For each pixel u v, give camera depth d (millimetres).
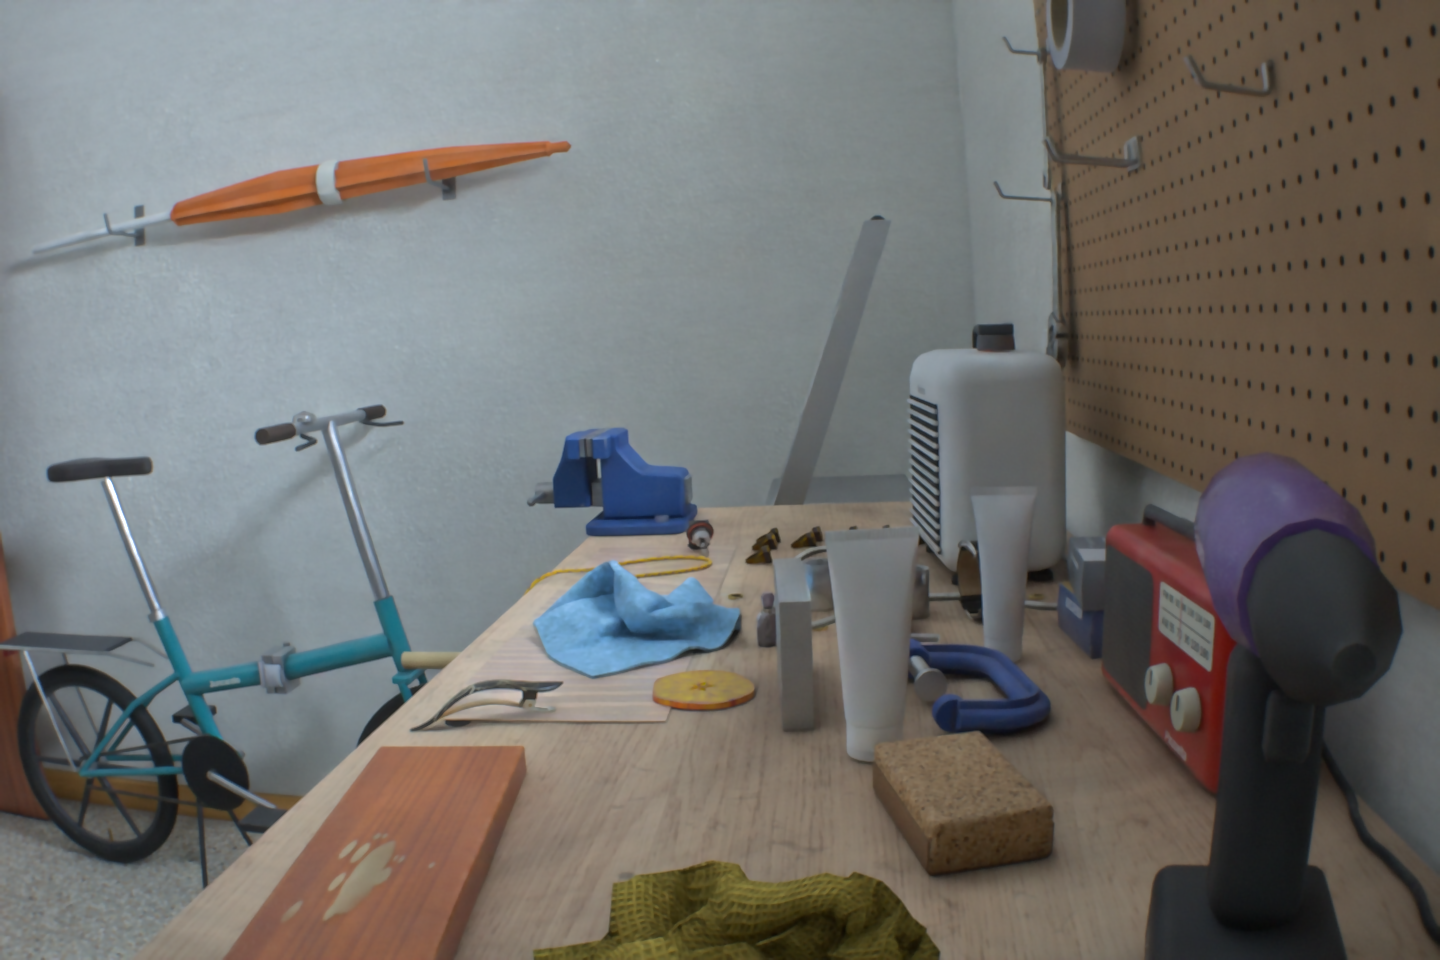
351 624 2429
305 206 2203
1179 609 574
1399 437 461
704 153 2189
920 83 2120
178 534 2447
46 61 2302
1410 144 415
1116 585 694
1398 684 497
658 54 2165
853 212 2177
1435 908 377
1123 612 679
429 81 2221
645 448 2296
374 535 2390
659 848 535
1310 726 307
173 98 2283
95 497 2460
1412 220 426
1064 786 572
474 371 2309
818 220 2187
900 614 623
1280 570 266
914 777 535
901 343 2209
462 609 2394
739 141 2178
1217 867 338
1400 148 426
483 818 534
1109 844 497
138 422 2415
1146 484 1013
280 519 2409
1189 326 793
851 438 2249
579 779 628
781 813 570
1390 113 430
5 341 2428
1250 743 331
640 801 594
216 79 2266
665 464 2297
